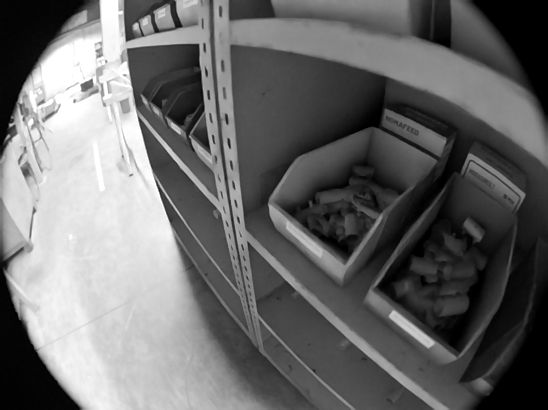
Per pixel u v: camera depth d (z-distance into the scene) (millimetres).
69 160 2416
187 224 965
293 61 363
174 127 672
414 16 133
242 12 262
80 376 774
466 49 111
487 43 92
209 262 1291
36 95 6091
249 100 358
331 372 565
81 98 5166
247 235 471
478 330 200
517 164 356
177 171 1231
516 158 354
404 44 120
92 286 1228
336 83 453
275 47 207
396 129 486
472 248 371
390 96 573
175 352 1016
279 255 420
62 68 7331
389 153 492
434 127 431
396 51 127
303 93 416
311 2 184
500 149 384
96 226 1607
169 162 1297
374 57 142
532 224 355
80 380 755
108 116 3430
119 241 1516
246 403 855
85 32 7098
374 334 312
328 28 155
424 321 295
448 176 535
